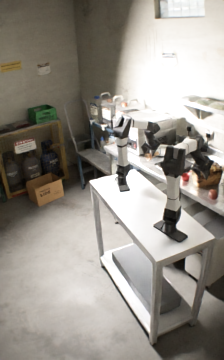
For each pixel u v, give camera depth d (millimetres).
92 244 2773
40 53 3528
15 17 3141
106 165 3147
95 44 3340
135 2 2475
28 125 3459
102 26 3083
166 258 1357
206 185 1904
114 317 1991
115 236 2861
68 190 3743
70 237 2888
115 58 3095
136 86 2953
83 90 3989
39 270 2479
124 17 2702
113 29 2932
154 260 1358
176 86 2464
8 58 3330
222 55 1923
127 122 1813
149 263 2145
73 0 3414
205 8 1860
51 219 3187
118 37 2912
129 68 2947
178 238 1461
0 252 2708
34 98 3739
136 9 2506
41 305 2115
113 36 2979
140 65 2779
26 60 3468
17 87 3552
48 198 3488
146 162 2294
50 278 2387
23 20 3214
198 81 2226
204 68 2121
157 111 2805
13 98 3582
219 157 2285
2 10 3011
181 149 1317
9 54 3315
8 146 3795
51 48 3577
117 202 1830
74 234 2928
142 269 2094
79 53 3750
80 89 4045
